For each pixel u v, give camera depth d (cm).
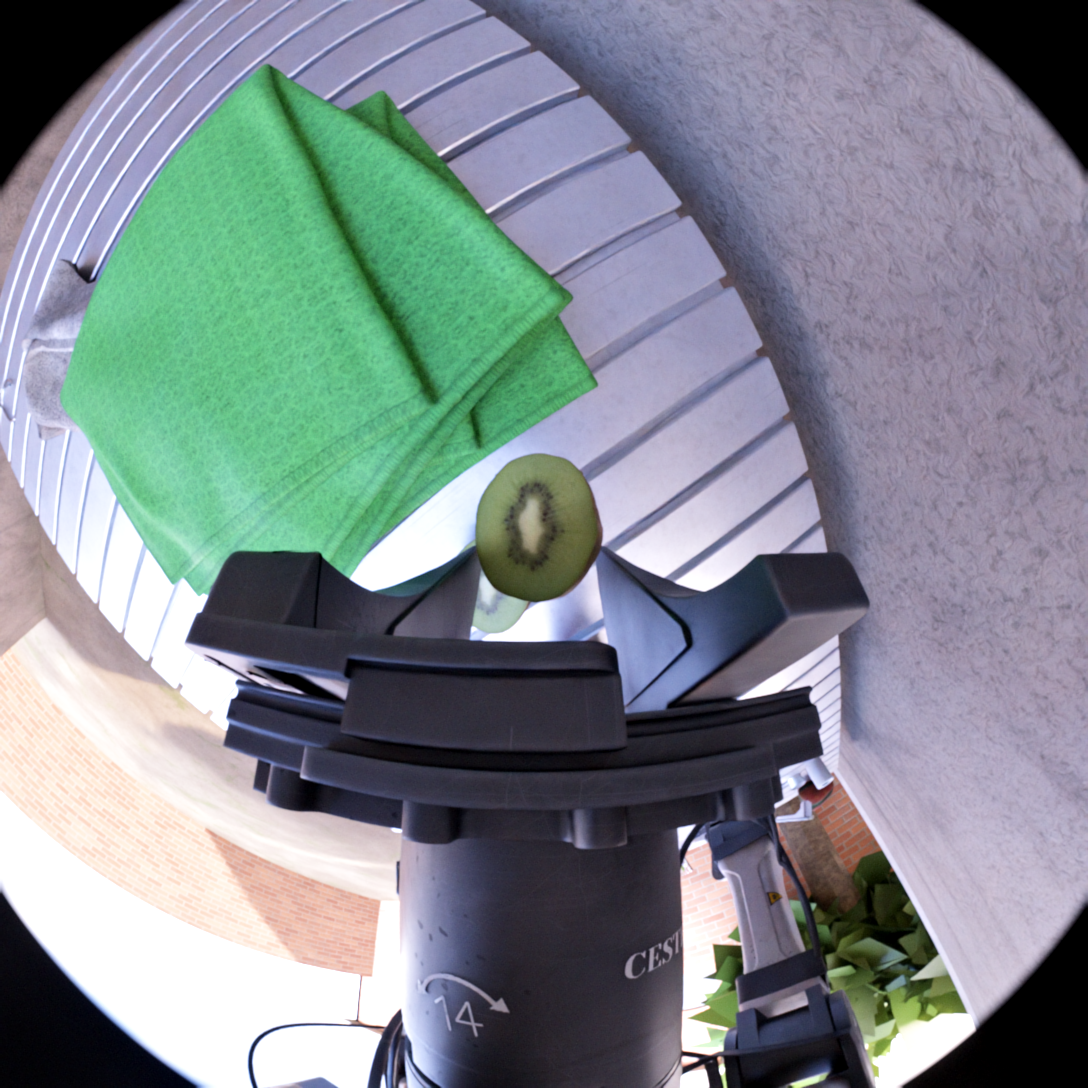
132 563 20.1
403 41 7.0
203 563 16.5
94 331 7.6
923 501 17.5
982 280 5.4
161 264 7.7
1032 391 5.6
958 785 19.4
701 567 26.0
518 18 8.7
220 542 15.1
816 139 7.4
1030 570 8.8
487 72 9.5
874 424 19.1
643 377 19.6
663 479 22.6
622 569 11.6
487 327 12.9
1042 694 7.9
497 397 17.4
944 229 5.6
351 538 18.2
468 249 11.2
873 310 13.0
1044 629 8.0
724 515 24.3
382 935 330.2
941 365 10.7
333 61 6.8
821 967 8.3
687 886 247.2
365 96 9.1
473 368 13.6
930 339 10.4
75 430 11.3
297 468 13.9
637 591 9.9
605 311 17.8
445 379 13.7
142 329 9.0
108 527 18.3
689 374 19.7
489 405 17.5
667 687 7.8
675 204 14.8
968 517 13.4
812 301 17.3
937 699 22.8
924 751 27.5
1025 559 9.1
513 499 14.0
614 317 18.0
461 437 17.3
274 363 11.6
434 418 14.5
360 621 5.4
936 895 23.2
